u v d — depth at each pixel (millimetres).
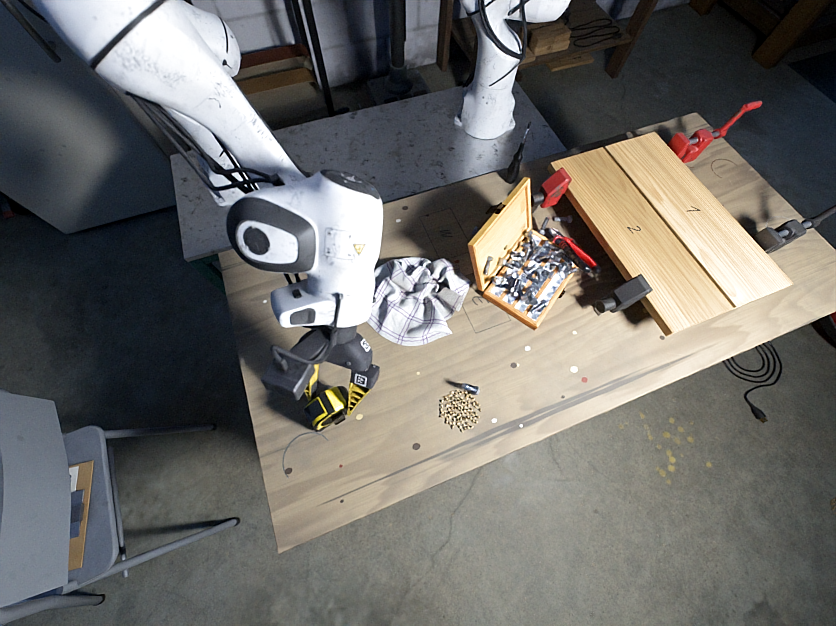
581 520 1205
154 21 310
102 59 313
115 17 295
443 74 2127
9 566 539
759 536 1193
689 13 2413
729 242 688
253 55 1622
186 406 1339
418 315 692
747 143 1928
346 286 415
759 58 2193
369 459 589
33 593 559
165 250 1611
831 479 1265
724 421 1341
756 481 1260
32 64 1060
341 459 589
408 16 1893
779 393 1386
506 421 616
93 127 1261
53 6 289
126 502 1209
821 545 1184
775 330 691
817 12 1906
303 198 374
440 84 2090
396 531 1185
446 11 1849
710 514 1217
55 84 1119
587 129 1955
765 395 1382
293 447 595
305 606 1103
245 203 373
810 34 2045
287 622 1086
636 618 1101
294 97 1631
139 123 1341
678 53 2236
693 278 654
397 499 566
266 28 1710
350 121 1061
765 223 794
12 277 1547
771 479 1263
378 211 394
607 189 736
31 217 1675
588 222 714
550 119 1983
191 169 979
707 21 2379
